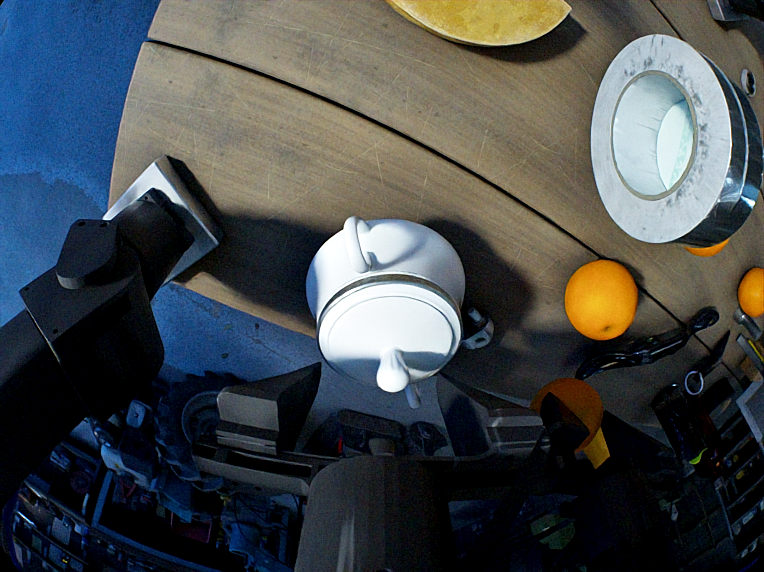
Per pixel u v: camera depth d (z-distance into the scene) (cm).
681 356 39.7
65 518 149.5
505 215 26.4
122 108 84.2
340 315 19.5
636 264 29.6
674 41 11.6
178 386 129.1
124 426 112.1
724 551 174.7
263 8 17.2
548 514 190.6
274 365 148.9
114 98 81.6
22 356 8.8
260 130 21.9
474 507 271.6
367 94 21.1
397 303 18.9
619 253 28.8
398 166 24.0
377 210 25.8
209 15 16.8
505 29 16.4
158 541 212.3
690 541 254.0
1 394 7.1
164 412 117.1
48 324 10.2
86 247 13.6
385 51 19.5
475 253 28.2
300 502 180.0
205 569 173.4
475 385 37.5
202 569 172.0
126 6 64.4
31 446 8.5
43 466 184.0
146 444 105.6
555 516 185.7
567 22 17.8
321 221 26.0
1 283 115.8
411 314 19.2
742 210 11.7
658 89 16.1
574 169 24.2
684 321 35.3
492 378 37.1
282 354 145.1
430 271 20.4
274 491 14.2
